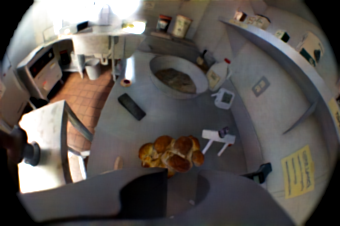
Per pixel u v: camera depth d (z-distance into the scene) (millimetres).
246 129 448
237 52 543
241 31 323
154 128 362
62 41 953
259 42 254
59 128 212
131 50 1623
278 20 150
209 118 476
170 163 248
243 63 505
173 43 995
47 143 160
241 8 384
